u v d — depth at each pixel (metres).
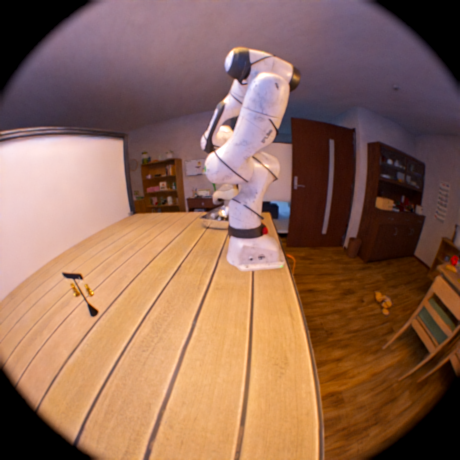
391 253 1.590
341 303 1.200
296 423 0.087
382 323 0.803
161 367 0.197
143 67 0.737
